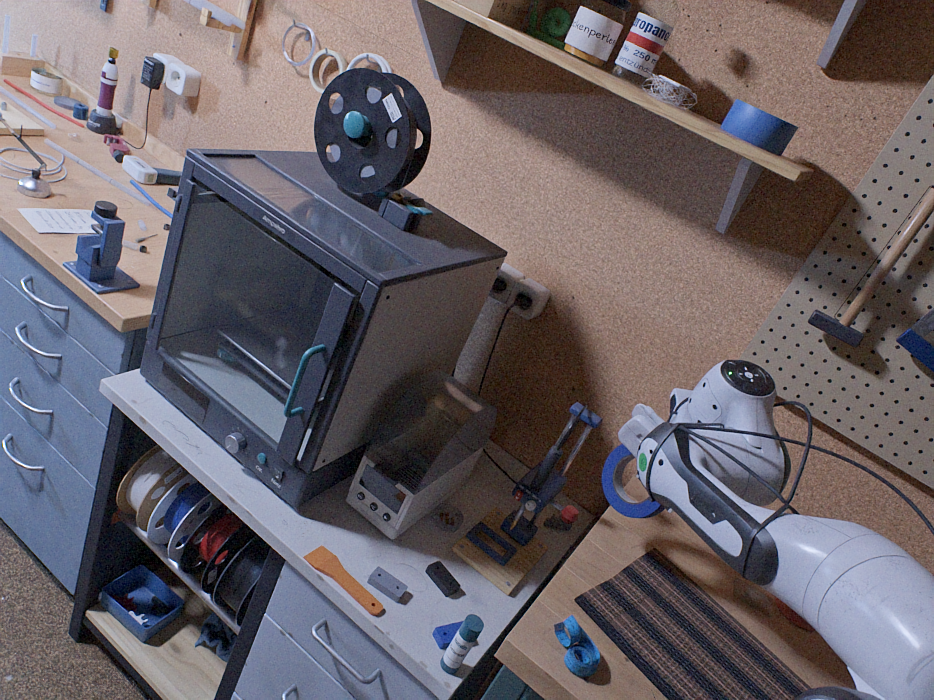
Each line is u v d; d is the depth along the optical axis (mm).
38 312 1438
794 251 1220
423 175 1558
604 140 1341
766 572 678
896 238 1091
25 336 1484
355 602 1081
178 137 1917
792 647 1164
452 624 1101
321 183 1221
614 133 1328
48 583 1715
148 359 1284
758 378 873
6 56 2001
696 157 1265
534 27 1235
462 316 1304
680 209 1299
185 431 1249
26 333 1479
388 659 1081
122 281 1354
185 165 1121
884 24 1085
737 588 1243
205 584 1342
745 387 858
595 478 1513
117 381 1289
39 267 1399
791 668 1118
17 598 1654
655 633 1056
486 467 1519
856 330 1149
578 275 1428
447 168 1524
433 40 1367
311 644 1166
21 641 1576
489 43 1412
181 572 1407
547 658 938
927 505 1205
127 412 1260
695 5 1210
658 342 1377
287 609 1177
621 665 980
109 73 1871
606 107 1325
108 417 1396
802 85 1158
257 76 1731
